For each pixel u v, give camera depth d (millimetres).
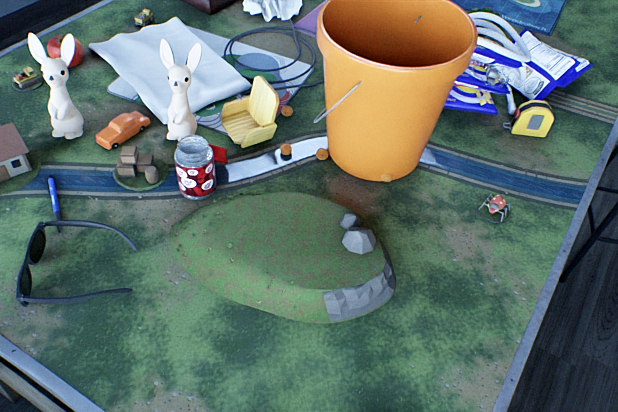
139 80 1177
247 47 1325
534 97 1235
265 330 828
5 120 1103
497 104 1236
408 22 1027
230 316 841
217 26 1382
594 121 1213
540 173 1094
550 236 986
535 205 1035
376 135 946
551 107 1239
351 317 849
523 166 1105
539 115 1126
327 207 942
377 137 950
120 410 740
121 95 1174
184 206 982
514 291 903
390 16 1027
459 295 891
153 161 1029
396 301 876
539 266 940
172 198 993
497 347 833
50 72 991
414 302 877
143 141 1088
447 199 1032
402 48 1060
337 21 987
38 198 975
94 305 841
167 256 908
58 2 3012
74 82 1197
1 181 990
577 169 1108
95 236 927
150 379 769
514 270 931
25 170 1007
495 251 956
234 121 1131
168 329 821
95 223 894
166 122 1117
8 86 1174
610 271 2083
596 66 1357
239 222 908
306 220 919
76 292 854
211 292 867
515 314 874
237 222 908
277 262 859
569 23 1488
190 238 904
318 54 1328
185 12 1416
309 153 1094
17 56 1245
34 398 1437
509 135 1167
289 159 1079
